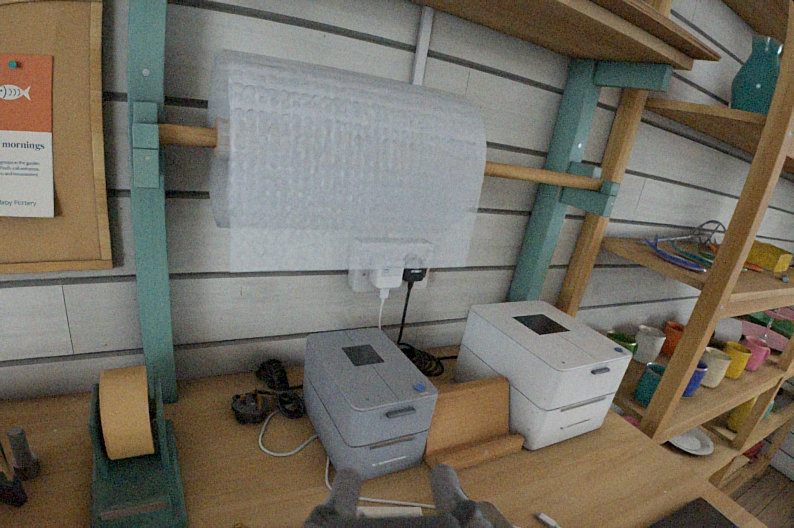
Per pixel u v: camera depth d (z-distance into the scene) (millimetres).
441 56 666
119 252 571
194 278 638
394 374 582
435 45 648
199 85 529
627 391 1022
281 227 666
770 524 1786
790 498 1964
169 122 531
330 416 576
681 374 812
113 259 571
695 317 782
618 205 1029
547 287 1036
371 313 822
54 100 450
